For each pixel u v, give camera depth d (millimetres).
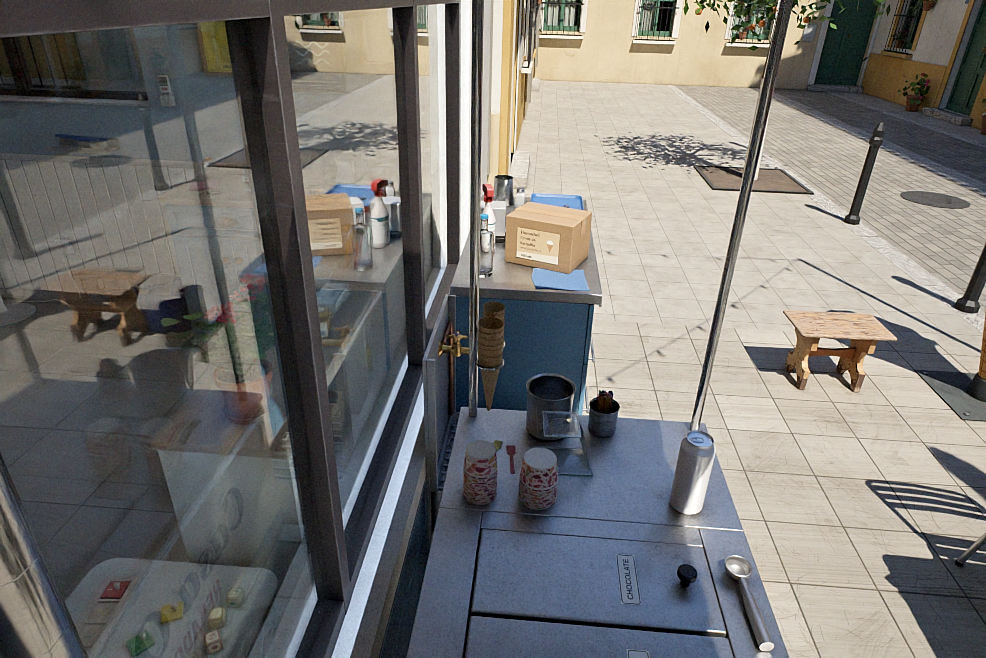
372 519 1693
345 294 1432
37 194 3775
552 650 1003
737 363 3645
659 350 3757
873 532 2505
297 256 1061
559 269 2433
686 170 7734
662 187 7010
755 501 2643
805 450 2953
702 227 5813
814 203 6601
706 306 4317
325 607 1423
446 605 1079
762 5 6700
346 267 1427
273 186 1007
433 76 2383
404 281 2076
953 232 5874
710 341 1414
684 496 1259
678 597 1097
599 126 10214
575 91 13895
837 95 14417
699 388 1476
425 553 2109
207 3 725
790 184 7210
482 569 1140
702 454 1206
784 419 3171
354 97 1410
